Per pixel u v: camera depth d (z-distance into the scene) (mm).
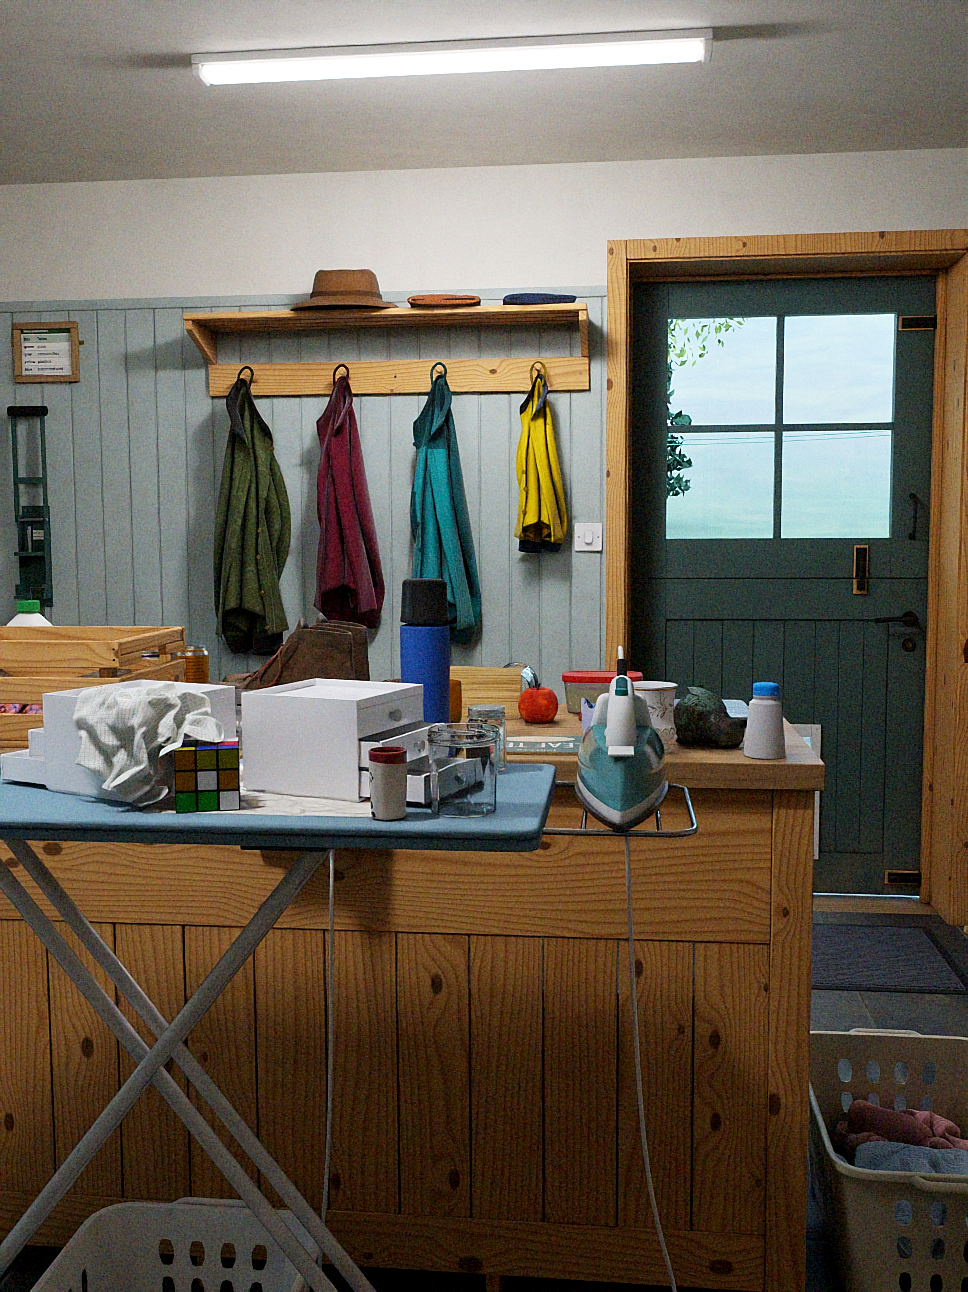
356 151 3594
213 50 2838
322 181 3805
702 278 3915
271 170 3778
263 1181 1945
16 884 1538
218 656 3982
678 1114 1859
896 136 3481
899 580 3966
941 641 3880
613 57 2763
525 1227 1901
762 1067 1838
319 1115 1924
